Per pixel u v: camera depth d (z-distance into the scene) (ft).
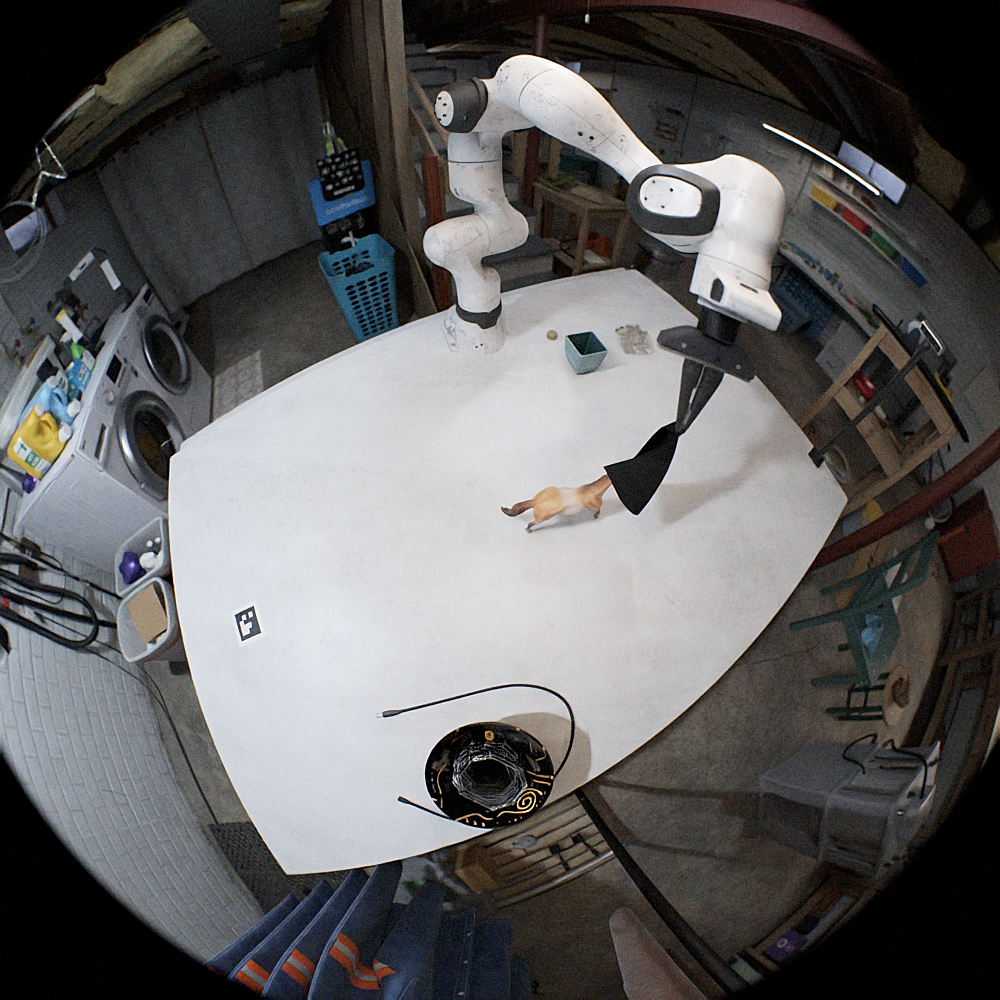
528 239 6.666
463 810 1.265
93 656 2.267
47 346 1.628
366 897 0.918
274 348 6.867
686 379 1.178
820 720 3.143
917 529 4.673
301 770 1.478
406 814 1.407
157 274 6.526
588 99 0.798
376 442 2.627
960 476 1.256
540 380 2.932
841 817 1.123
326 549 2.223
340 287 5.120
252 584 2.067
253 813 1.215
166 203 4.835
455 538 2.287
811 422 4.095
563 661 1.922
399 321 7.092
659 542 2.274
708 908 1.600
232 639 1.859
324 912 0.699
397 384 2.904
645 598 2.095
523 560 2.224
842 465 3.728
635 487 1.655
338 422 2.719
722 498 2.432
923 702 2.345
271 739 1.555
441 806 1.212
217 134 4.240
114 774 1.307
